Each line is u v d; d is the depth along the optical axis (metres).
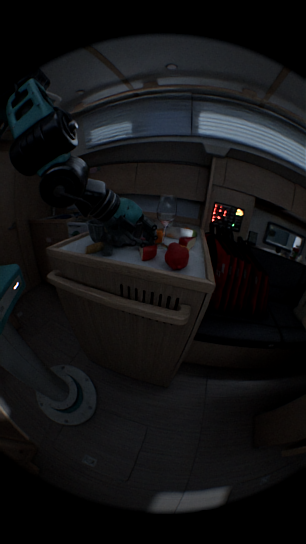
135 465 0.238
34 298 1.303
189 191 1.149
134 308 0.368
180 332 0.463
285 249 1.267
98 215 0.212
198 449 0.361
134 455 0.311
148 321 0.471
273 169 0.681
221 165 0.807
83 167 0.154
